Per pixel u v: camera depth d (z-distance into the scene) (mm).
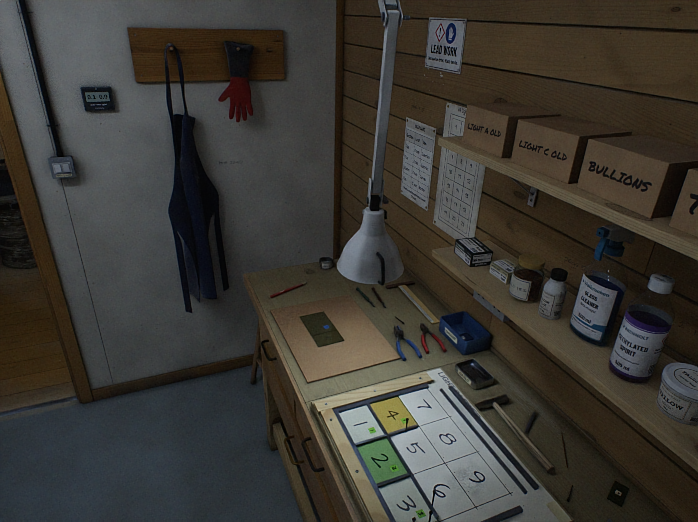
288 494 2065
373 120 2064
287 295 1787
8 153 1898
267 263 2572
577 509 1040
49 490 2047
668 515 1033
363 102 2129
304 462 1532
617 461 1137
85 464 2168
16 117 1870
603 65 1013
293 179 2423
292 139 2332
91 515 1952
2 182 3561
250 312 2663
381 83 907
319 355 1472
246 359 2776
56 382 2632
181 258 2213
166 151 2135
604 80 1016
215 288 2302
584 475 1119
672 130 901
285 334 1562
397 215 1992
